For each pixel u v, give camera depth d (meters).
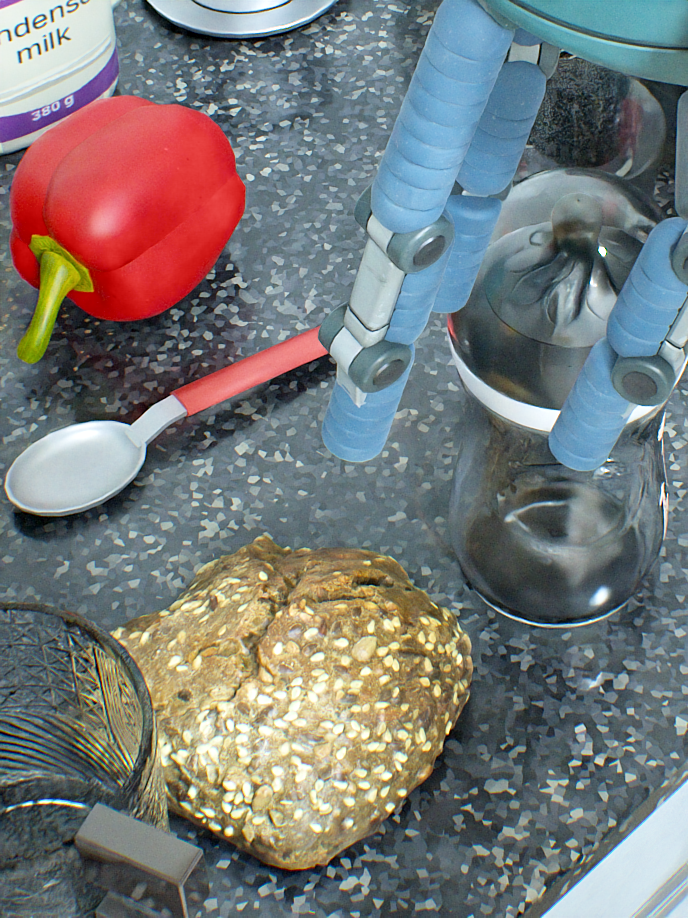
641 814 0.649
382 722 0.624
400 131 0.438
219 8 0.907
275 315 0.787
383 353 0.483
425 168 0.440
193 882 0.510
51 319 0.750
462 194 0.537
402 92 0.878
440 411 0.753
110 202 0.728
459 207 0.535
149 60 0.893
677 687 0.669
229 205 0.775
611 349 0.513
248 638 0.637
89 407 0.754
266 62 0.892
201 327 0.782
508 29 0.418
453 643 0.655
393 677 0.633
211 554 0.708
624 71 0.400
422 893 0.617
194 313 0.788
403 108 0.437
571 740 0.656
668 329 0.496
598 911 0.758
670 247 0.479
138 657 0.645
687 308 0.490
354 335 0.485
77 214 0.727
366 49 0.898
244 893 0.617
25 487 0.724
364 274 0.472
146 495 0.726
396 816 0.636
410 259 0.456
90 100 0.857
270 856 0.611
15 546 0.710
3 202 0.831
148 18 0.913
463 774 0.647
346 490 0.728
